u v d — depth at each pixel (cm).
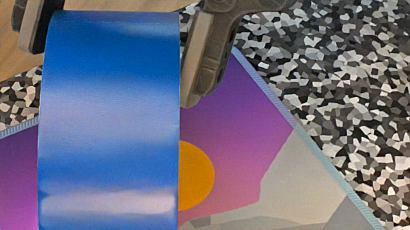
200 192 46.1
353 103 50.5
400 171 47.8
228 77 50.7
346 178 47.4
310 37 53.3
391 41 53.4
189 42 37.2
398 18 54.6
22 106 49.4
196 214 45.3
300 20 54.1
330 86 51.1
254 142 48.1
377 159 48.3
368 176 47.6
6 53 61.0
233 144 48.0
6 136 47.7
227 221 45.2
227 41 37.5
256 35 53.2
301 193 46.3
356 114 50.0
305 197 46.2
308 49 52.7
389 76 51.8
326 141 48.8
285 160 47.5
